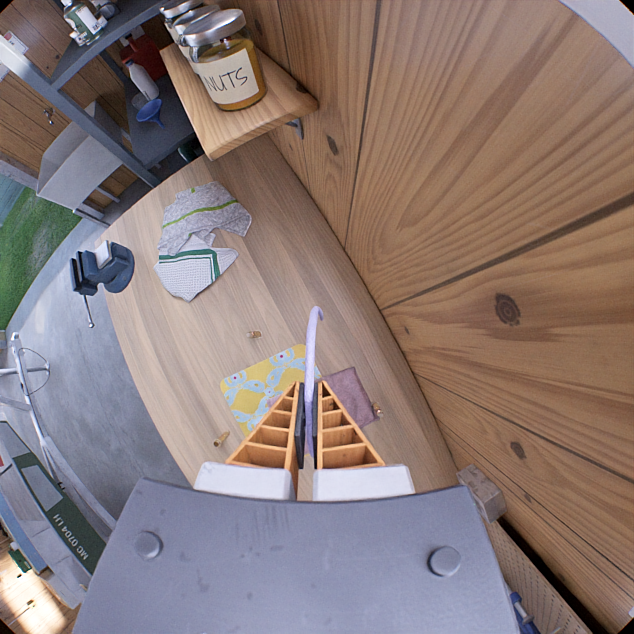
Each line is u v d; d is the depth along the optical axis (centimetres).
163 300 61.6
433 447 55.5
